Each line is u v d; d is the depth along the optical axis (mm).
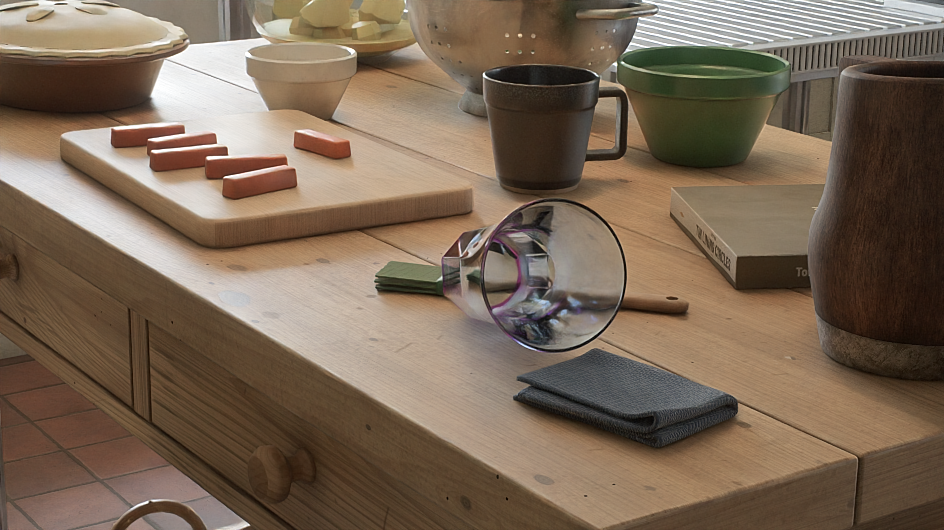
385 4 2000
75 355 1571
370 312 1191
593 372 1051
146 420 1464
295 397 1123
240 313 1185
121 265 1321
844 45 2697
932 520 1143
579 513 896
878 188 1057
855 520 984
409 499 1130
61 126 1704
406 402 1037
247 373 1174
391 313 1190
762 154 1637
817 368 1101
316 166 1477
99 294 1504
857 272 1070
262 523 1310
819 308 1114
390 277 1230
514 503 936
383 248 1333
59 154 1597
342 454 1194
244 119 1641
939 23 2844
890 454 985
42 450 3287
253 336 1159
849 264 1073
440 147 1644
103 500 3084
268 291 1231
